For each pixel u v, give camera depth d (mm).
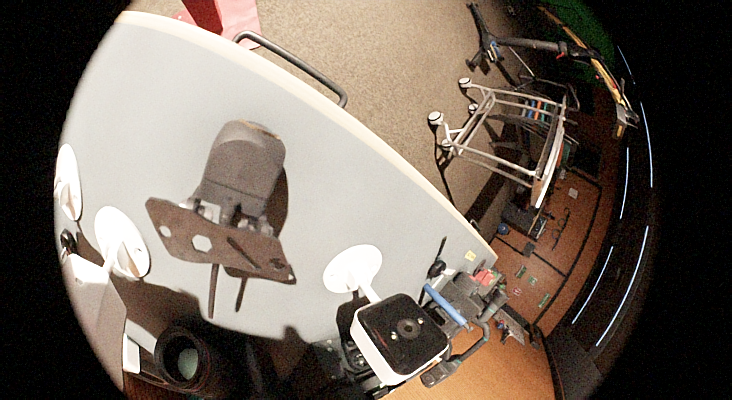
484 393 459
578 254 1921
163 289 81
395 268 206
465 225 263
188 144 66
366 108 1021
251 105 76
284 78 80
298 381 219
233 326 131
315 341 210
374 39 820
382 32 811
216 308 114
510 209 3211
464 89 1312
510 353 941
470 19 962
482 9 931
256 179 65
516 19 1116
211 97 63
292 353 203
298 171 105
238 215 97
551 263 2445
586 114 1970
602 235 1484
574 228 2191
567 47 366
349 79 891
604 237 1419
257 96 75
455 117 1404
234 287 115
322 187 117
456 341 919
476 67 1262
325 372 168
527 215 2875
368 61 880
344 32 734
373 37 810
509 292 2977
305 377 203
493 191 2545
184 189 74
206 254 54
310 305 166
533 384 479
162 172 63
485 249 408
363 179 130
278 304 145
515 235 3344
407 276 232
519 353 971
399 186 149
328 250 144
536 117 1106
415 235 194
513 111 1956
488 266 577
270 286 132
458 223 238
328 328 205
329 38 723
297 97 86
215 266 67
